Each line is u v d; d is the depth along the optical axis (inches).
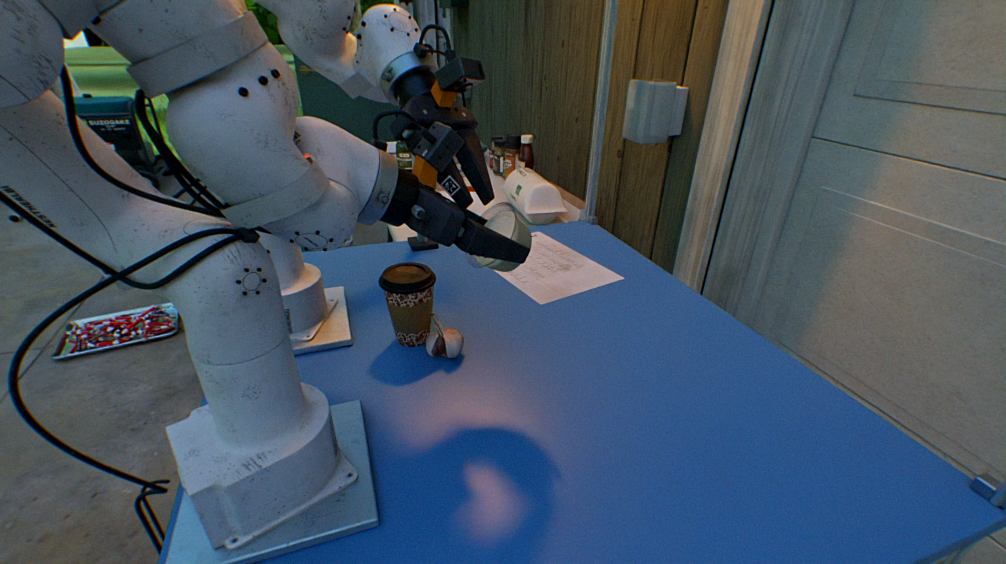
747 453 22.51
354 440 22.07
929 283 32.06
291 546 17.68
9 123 13.15
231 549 17.30
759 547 18.39
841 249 37.41
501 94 88.23
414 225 19.52
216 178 13.66
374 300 34.43
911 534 19.00
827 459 22.29
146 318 90.60
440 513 19.41
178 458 17.24
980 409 30.35
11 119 13.16
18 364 13.78
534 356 28.89
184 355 81.66
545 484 20.75
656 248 50.96
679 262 46.52
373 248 42.52
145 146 159.34
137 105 12.59
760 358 29.16
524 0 73.04
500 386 26.39
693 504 20.01
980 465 30.79
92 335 84.42
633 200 53.65
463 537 18.51
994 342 29.22
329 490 19.43
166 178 174.21
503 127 89.78
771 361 28.92
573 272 39.05
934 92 30.34
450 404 25.05
